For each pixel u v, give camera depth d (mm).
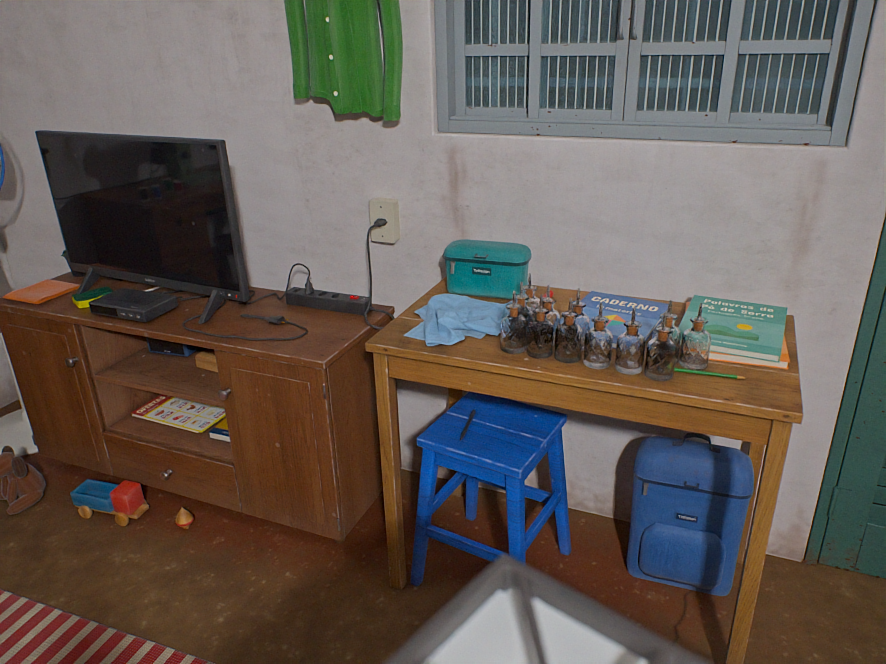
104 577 1896
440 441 1657
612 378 1358
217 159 1755
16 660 1646
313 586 1847
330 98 1837
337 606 1781
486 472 1621
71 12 2133
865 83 1417
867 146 1458
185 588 1852
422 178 1886
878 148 1451
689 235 1669
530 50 1690
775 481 1300
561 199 1758
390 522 1742
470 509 2053
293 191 2067
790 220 1570
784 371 1367
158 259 2002
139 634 1715
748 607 1429
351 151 1939
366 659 1630
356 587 1840
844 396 1667
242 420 1880
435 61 1773
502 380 1458
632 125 1646
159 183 1884
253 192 2126
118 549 1998
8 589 1864
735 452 1676
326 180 2008
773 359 1372
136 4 2030
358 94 1787
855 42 1415
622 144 1649
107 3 2069
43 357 2121
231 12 1919
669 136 1622
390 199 1934
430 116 1809
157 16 2018
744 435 1295
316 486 1866
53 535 2060
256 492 1973
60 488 2272
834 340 1632
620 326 1554
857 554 1814
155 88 2120
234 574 1895
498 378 1460
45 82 2285
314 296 1985
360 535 2027
